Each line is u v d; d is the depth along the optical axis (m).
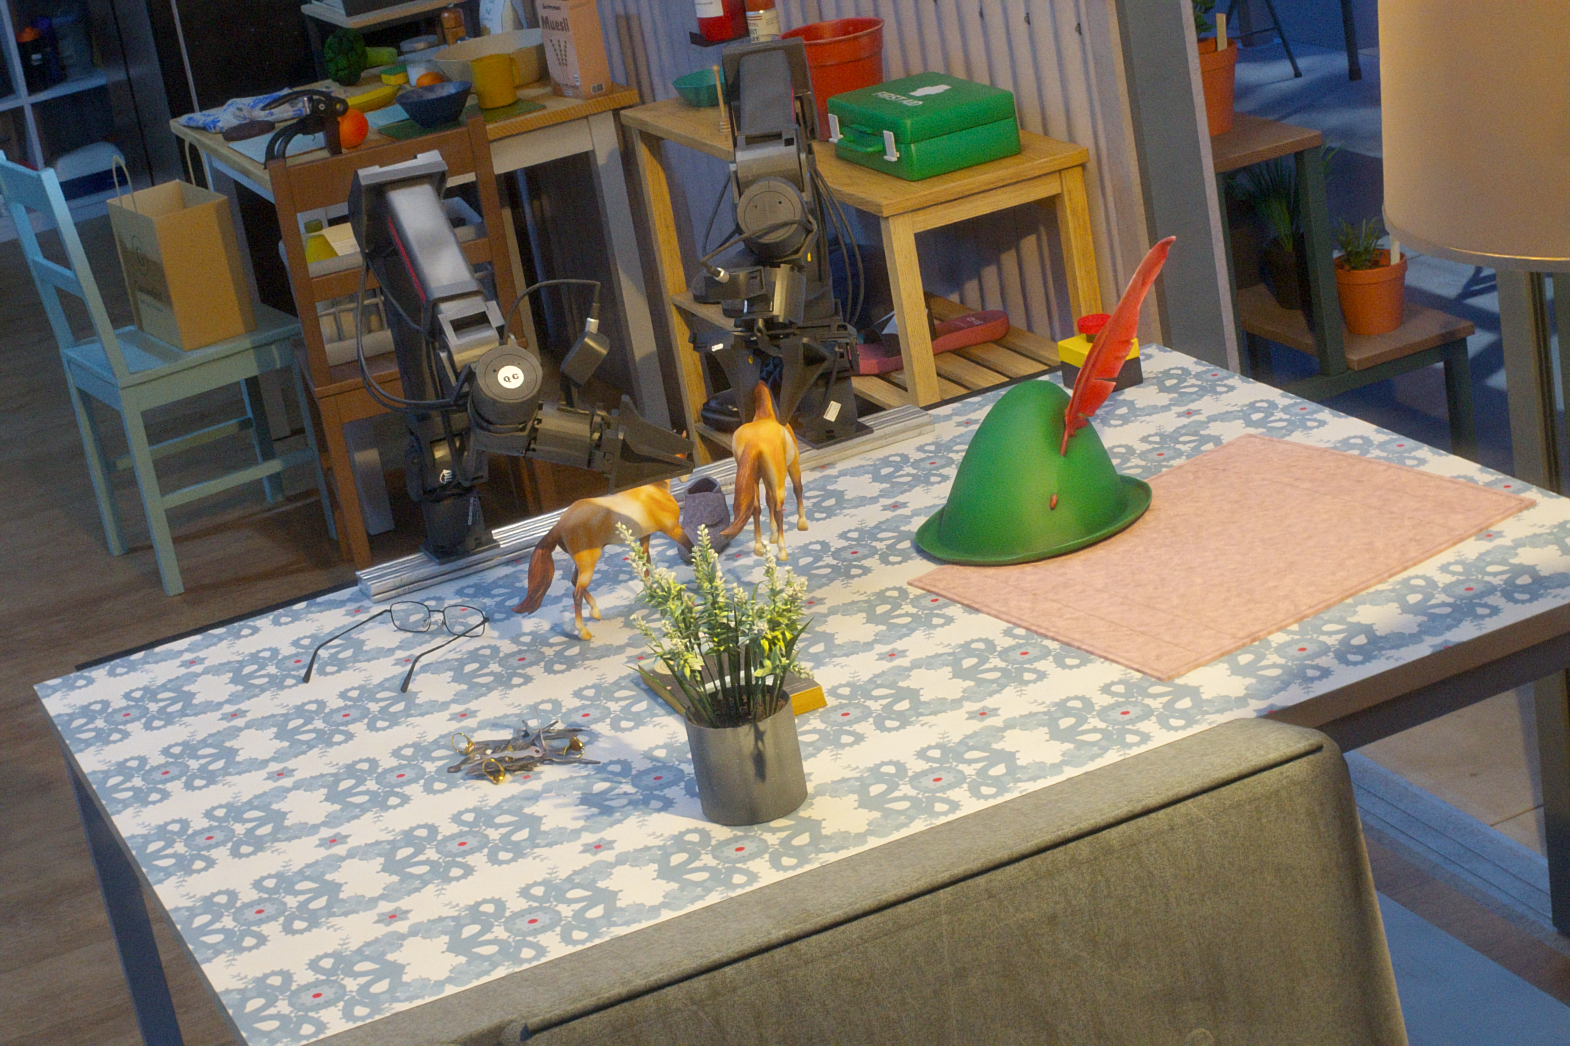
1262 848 1.930
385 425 6.623
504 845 2.474
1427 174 1.755
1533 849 3.832
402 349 3.028
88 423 5.978
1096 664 2.617
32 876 4.598
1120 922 1.895
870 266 4.635
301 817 2.602
